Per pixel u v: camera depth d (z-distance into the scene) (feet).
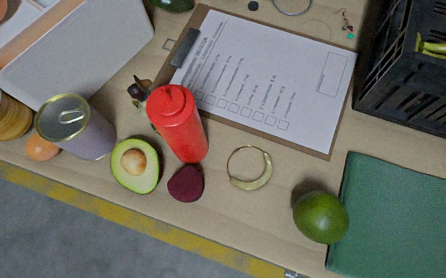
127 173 1.350
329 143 1.500
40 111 1.272
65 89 1.443
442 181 1.405
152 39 1.764
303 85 1.624
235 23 1.785
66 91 1.456
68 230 4.128
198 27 1.781
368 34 1.763
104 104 1.607
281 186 1.436
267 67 1.668
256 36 1.748
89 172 1.469
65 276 3.915
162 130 1.039
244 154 1.496
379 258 1.268
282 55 1.697
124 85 1.650
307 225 1.179
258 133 1.527
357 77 1.655
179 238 4.075
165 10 1.845
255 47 1.719
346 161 1.479
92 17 1.329
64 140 1.211
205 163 1.481
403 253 1.277
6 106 1.357
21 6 1.312
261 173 1.460
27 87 1.264
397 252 1.278
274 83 1.630
